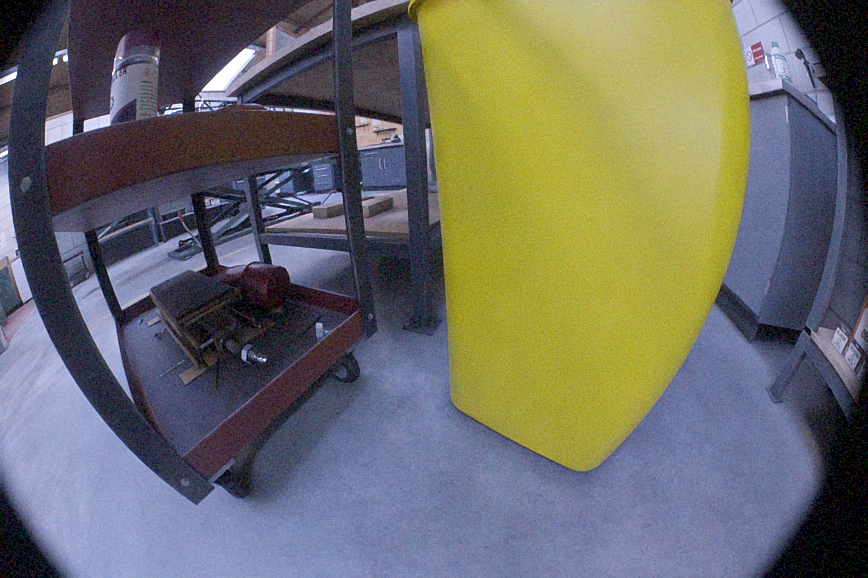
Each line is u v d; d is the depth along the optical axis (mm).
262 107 294
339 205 1009
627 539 157
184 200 3099
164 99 421
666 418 321
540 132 195
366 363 602
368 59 659
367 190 5087
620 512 203
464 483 322
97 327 676
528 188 226
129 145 108
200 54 310
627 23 90
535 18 140
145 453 123
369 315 476
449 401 485
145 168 128
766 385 211
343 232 773
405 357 618
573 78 150
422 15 208
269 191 2361
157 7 107
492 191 255
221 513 231
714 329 497
